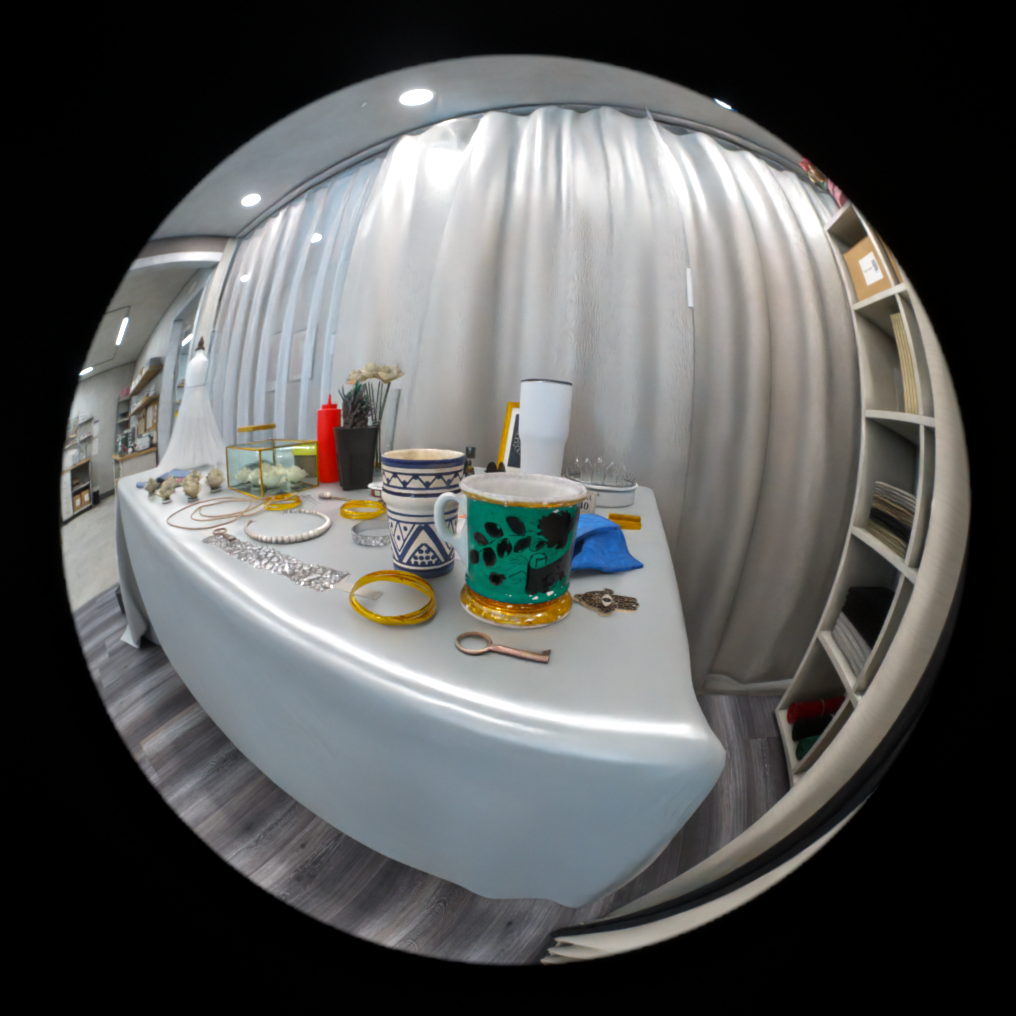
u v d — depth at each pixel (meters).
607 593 0.324
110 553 1.259
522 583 0.263
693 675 1.106
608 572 0.376
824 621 0.775
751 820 0.476
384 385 1.193
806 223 0.578
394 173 0.921
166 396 1.935
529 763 0.167
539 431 0.649
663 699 0.181
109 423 2.353
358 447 0.638
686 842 0.491
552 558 0.263
